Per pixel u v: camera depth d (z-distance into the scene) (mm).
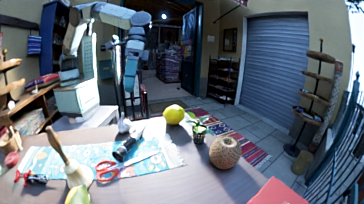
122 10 296
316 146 1024
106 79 2193
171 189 222
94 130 391
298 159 888
